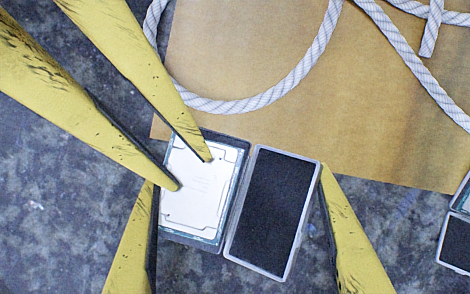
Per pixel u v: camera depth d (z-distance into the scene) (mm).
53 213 477
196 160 342
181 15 471
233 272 501
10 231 475
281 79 486
